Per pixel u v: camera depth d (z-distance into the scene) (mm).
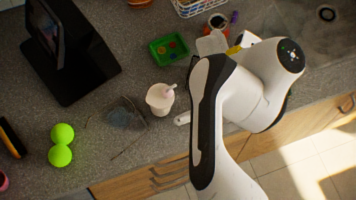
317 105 1696
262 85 870
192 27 1525
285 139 2051
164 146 1384
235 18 1528
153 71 1466
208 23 1435
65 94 1412
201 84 835
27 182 1331
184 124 1410
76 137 1382
